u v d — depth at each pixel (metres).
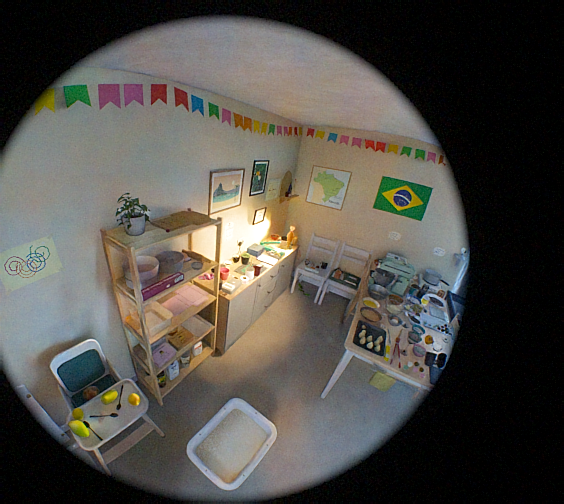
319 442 1.485
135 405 1.073
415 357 1.351
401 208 2.386
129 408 1.077
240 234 2.459
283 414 1.698
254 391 1.881
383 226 2.589
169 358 1.618
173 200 1.540
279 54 0.726
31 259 0.953
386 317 1.744
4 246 0.836
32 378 1.102
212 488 1.194
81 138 0.947
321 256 3.268
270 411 1.720
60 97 0.795
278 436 1.538
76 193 1.026
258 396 1.839
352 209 2.766
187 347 1.739
